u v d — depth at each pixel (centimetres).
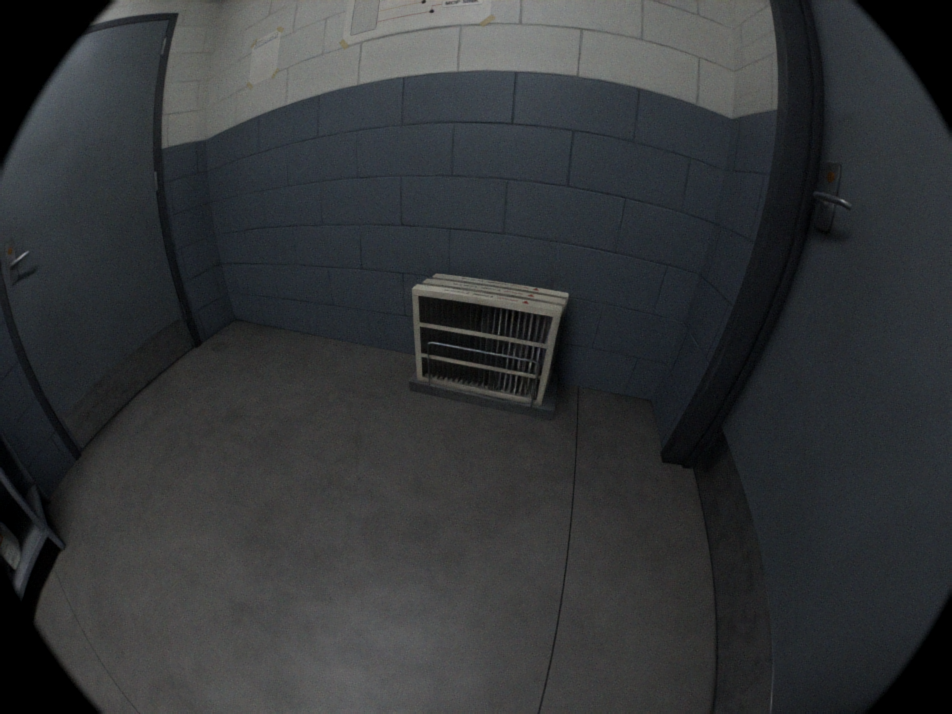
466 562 73.5
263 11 57.5
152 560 48.1
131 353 96.6
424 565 71.7
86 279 60.5
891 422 21.7
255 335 158.0
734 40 42.8
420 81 82.3
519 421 119.0
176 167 93.4
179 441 89.0
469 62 75.7
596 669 48.2
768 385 65.3
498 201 103.6
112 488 59.5
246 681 33.2
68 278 49.1
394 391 128.3
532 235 107.8
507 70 75.5
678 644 49.8
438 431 112.3
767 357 67.4
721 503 74.2
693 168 78.7
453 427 114.4
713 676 38.6
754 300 64.7
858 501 25.4
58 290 44.2
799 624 25.1
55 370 47.3
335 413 114.8
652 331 115.6
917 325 16.2
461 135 92.4
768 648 28.8
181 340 130.9
